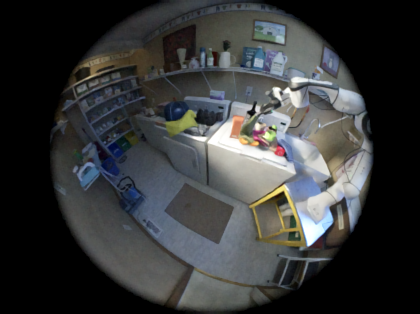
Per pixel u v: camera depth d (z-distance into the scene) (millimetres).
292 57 417
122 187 1162
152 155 1755
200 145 720
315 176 556
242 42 534
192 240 789
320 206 289
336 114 444
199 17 378
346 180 153
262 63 502
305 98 277
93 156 569
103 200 565
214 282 413
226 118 1015
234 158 638
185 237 808
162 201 1108
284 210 859
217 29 486
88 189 423
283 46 382
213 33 537
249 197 950
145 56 963
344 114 356
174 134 771
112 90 1137
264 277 379
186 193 1216
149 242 606
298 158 978
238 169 700
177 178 1397
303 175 633
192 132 698
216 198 1186
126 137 1778
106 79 796
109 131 1453
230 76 871
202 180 1234
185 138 751
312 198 379
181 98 1388
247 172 673
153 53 898
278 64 438
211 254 677
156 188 1242
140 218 884
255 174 645
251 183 747
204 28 503
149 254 421
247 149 592
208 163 850
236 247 728
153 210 999
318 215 283
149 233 771
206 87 1091
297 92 279
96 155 584
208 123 888
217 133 750
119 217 598
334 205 325
